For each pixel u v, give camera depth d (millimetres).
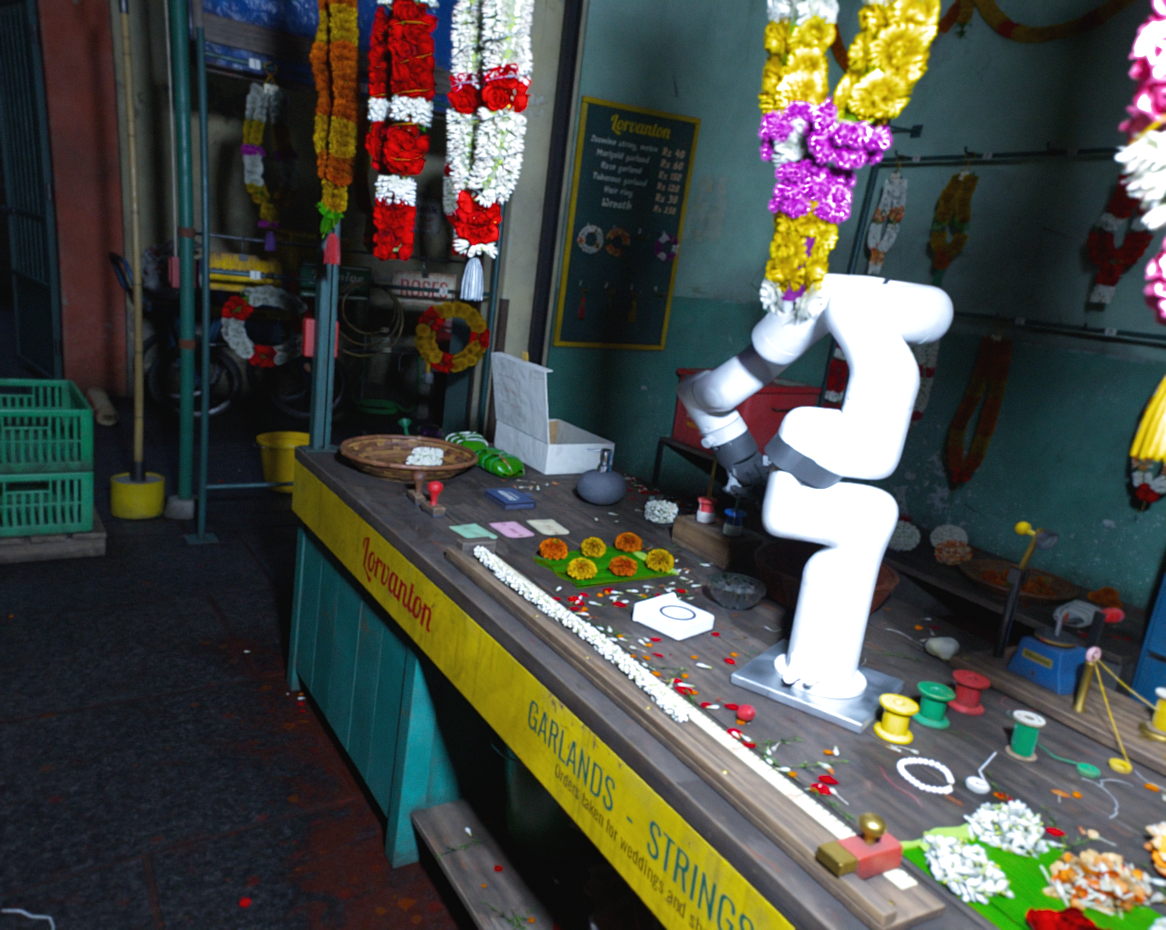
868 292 1235
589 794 1269
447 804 1955
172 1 3379
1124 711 1416
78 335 5606
